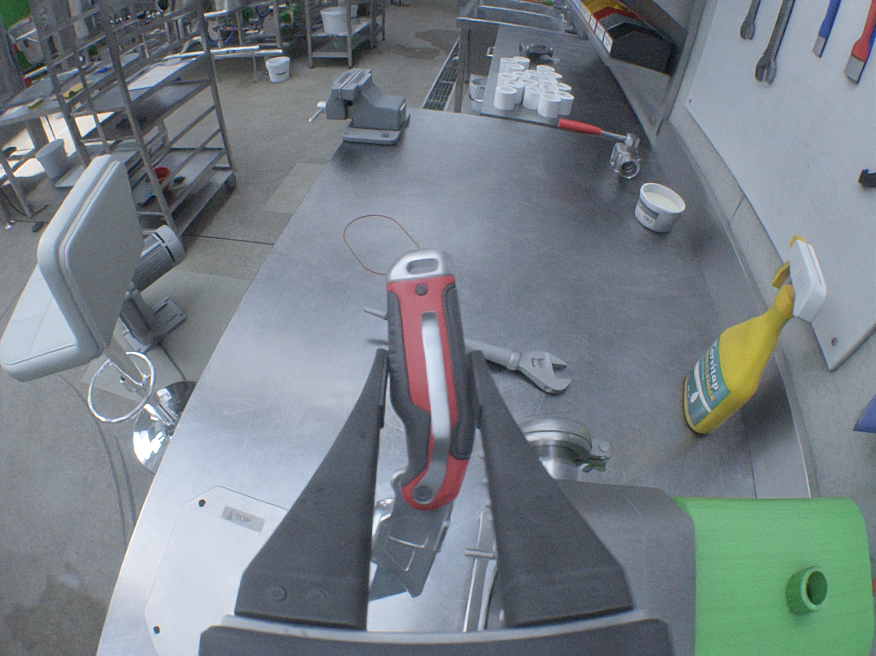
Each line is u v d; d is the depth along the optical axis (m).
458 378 0.175
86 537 1.075
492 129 0.989
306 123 2.853
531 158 0.910
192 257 1.942
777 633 0.142
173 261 1.565
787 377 0.449
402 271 0.179
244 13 3.788
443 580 0.394
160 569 0.355
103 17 0.982
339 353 0.563
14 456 1.190
